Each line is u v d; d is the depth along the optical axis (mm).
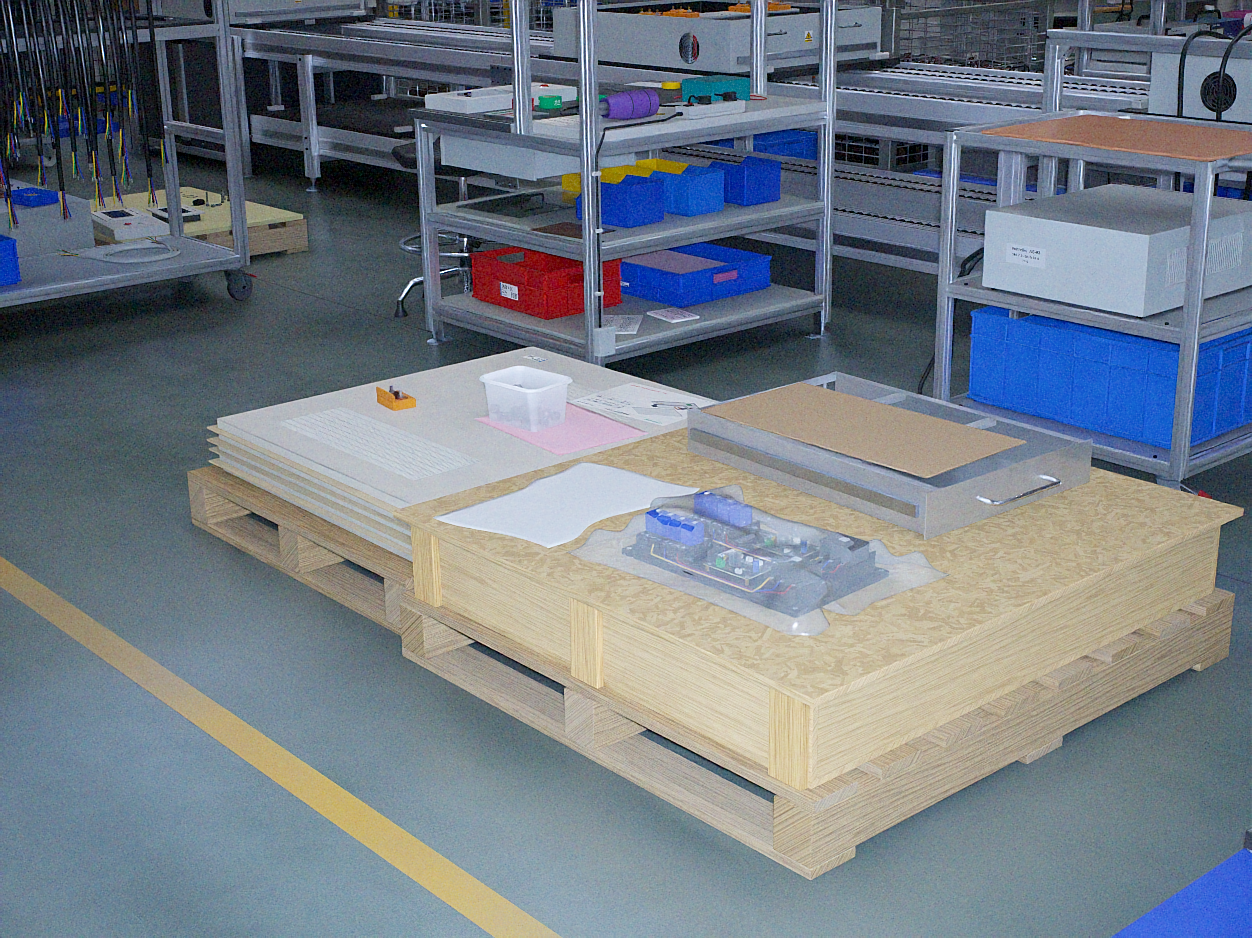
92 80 5551
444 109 5312
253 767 2944
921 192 6408
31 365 5444
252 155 9563
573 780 2883
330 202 8119
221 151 9014
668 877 2599
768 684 2554
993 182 7443
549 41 7909
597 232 4862
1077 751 2947
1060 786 2836
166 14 9241
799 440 3330
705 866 2626
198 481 3993
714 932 2462
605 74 6643
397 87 10678
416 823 2760
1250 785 2828
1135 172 6256
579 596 2866
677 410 3988
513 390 3840
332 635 3454
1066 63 12264
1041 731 2912
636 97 5016
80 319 6011
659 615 2776
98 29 5499
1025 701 2857
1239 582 3630
